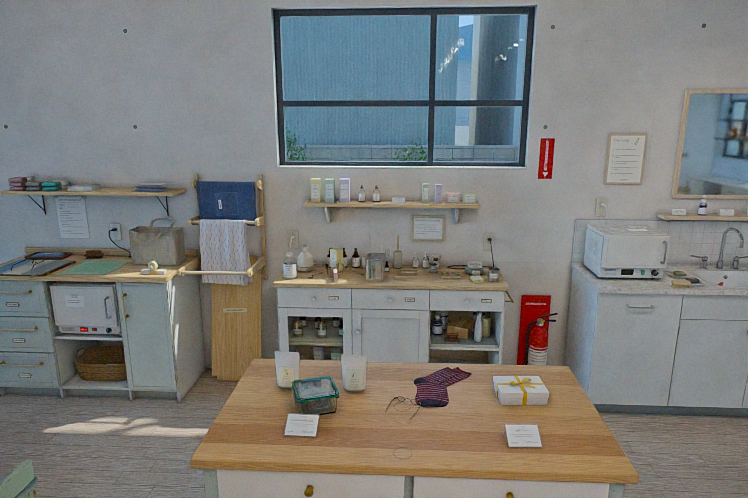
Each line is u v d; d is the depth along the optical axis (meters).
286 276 3.384
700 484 2.738
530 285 3.708
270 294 3.831
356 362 2.048
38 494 2.667
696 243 3.567
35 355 3.485
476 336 3.469
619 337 3.210
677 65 3.319
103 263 3.595
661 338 3.197
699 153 3.417
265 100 3.509
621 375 3.267
